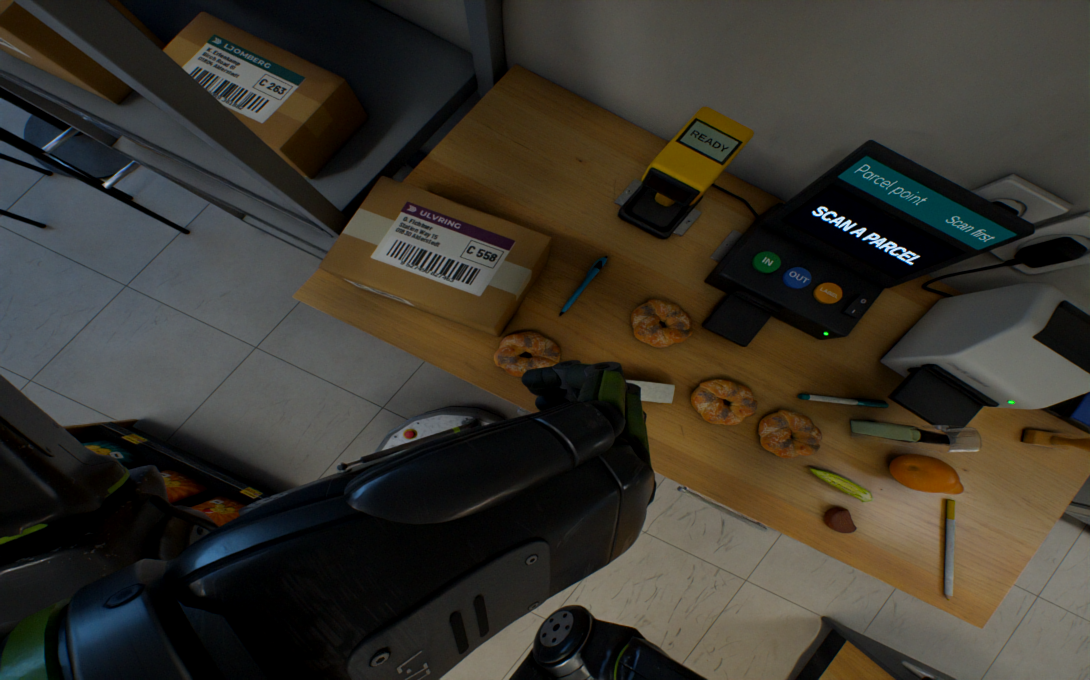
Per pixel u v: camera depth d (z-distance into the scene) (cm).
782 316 50.3
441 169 50.2
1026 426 53.4
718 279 48.7
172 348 134.0
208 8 51.5
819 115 39.8
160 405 132.7
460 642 6.8
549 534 7.5
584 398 9.9
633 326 49.7
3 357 130.4
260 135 44.0
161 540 22.4
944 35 29.5
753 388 51.2
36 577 17.5
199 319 135.1
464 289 40.6
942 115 34.7
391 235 40.4
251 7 51.8
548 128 51.4
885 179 36.7
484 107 51.0
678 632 139.5
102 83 47.3
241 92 44.3
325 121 46.7
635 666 34.3
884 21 30.3
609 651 36.7
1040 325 39.8
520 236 41.2
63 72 45.6
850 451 51.6
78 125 79.9
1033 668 147.3
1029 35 27.4
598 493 8.2
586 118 51.9
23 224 133.2
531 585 7.6
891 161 35.2
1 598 17.1
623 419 9.1
